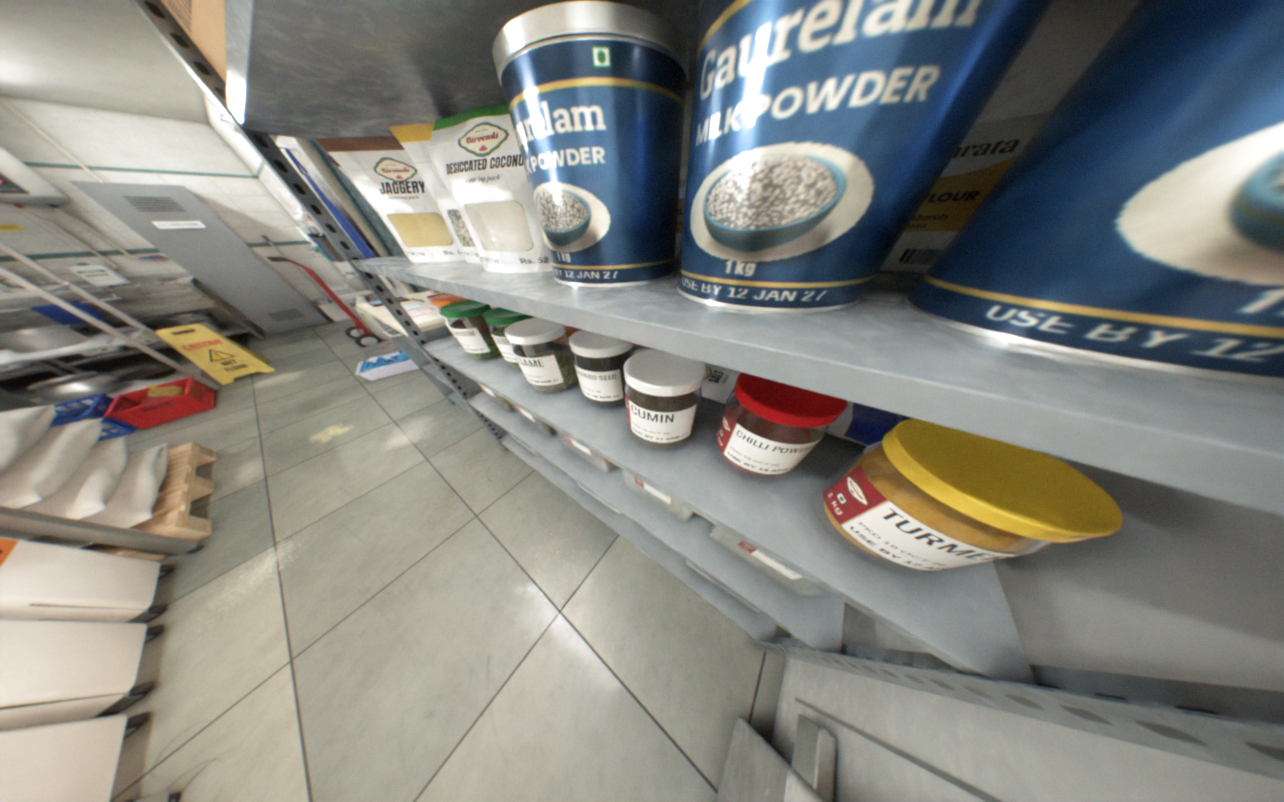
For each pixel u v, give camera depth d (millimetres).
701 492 376
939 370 122
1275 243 88
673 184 262
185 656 756
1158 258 104
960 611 256
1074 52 244
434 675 708
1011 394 104
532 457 1240
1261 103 83
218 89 471
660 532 612
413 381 2078
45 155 2128
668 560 847
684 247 231
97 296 2205
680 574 813
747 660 713
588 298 258
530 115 210
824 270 175
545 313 268
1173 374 113
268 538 1042
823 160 136
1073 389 106
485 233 397
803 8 110
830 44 112
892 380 122
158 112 2312
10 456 822
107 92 1969
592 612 812
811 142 134
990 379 114
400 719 647
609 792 555
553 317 264
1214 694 152
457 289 367
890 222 159
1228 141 89
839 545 310
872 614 265
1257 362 101
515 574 907
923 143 130
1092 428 94
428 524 1070
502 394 619
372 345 2574
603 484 729
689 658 720
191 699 686
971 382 113
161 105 2192
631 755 593
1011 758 256
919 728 341
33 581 677
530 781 569
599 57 179
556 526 1046
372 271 604
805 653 484
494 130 326
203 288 2878
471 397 1122
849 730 433
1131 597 237
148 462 1165
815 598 498
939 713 329
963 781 279
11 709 537
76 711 603
